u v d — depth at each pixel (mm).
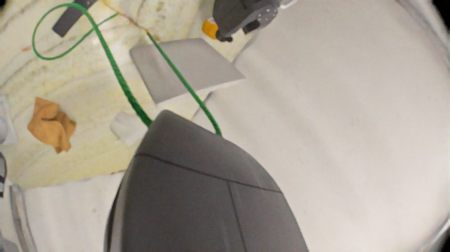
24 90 122
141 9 205
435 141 109
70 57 177
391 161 229
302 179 404
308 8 321
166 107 487
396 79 203
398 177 209
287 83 410
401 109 203
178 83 232
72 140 313
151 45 279
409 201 167
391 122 226
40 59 124
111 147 455
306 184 396
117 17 188
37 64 123
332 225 340
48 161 276
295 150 419
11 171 146
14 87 94
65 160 333
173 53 277
